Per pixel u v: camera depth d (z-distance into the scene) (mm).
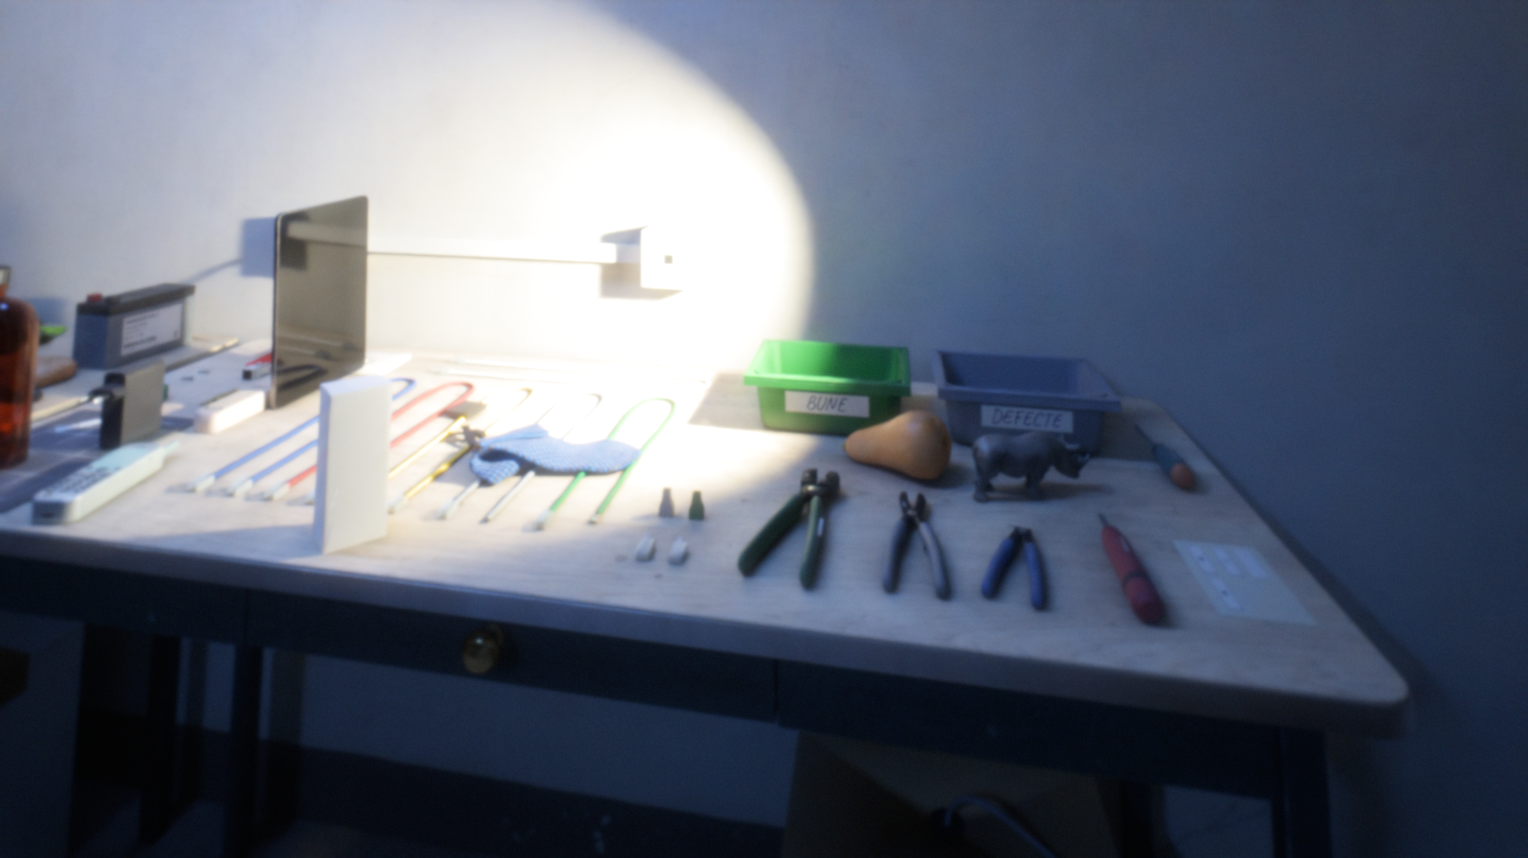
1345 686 581
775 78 1303
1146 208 1182
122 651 1418
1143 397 1158
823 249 1262
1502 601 1056
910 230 1241
